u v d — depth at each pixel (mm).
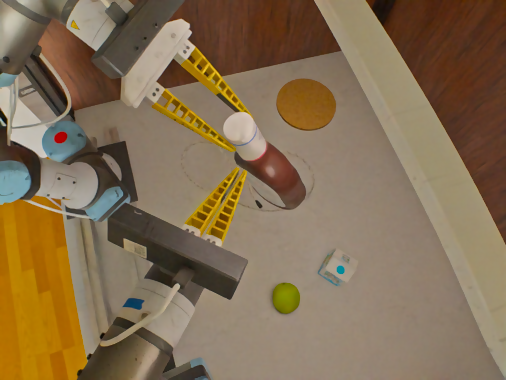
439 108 906
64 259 1652
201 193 923
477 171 833
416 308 847
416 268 885
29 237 1678
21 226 1695
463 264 201
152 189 918
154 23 292
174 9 304
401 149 233
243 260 286
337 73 1108
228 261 281
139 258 808
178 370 568
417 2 860
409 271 881
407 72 250
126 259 845
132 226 281
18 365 1458
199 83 1056
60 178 553
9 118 437
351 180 968
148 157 952
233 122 412
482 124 777
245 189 936
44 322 1535
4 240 1661
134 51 287
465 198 215
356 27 264
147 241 279
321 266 860
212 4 820
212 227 379
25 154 486
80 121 980
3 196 456
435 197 214
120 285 821
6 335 1500
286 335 804
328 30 1034
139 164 942
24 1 301
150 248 283
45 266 1632
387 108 238
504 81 686
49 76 832
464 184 219
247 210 913
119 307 802
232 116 416
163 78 997
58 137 678
